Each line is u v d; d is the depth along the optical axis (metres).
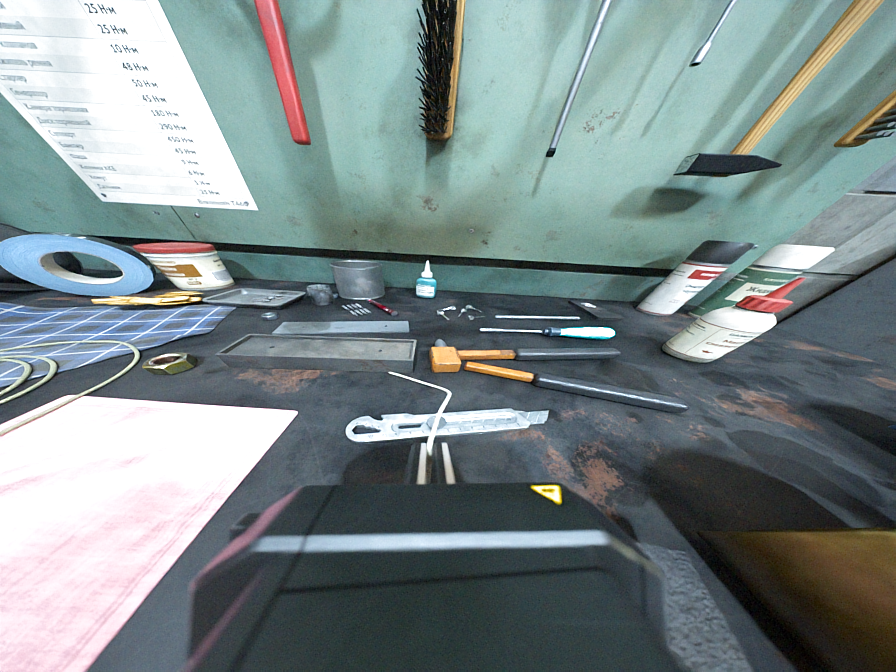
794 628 0.093
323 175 0.386
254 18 0.269
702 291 0.533
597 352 0.296
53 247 0.354
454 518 0.065
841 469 0.177
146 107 0.333
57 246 0.355
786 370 0.308
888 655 0.071
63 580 0.105
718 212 0.394
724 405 0.238
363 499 0.073
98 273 0.555
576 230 0.431
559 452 0.178
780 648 0.098
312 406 0.208
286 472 0.154
